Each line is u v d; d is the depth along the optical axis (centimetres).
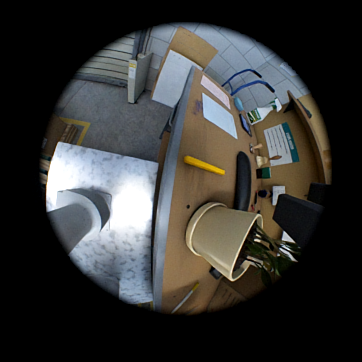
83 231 8.1
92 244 13.9
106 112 75.0
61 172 12.4
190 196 18.5
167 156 18.2
